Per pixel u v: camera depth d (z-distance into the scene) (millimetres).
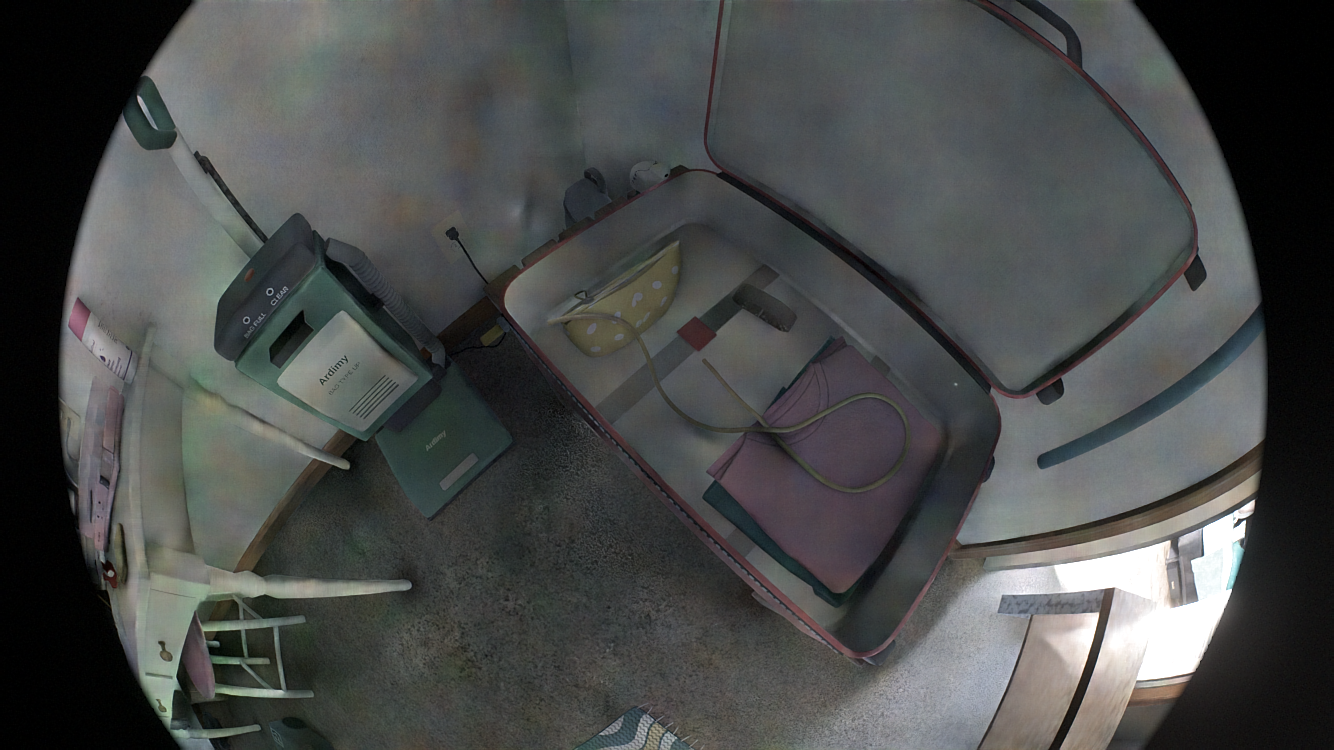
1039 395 298
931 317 355
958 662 616
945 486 348
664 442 400
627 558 779
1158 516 160
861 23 193
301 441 642
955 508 297
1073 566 668
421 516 793
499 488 834
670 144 634
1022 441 421
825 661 667
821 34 228
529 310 430
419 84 431
